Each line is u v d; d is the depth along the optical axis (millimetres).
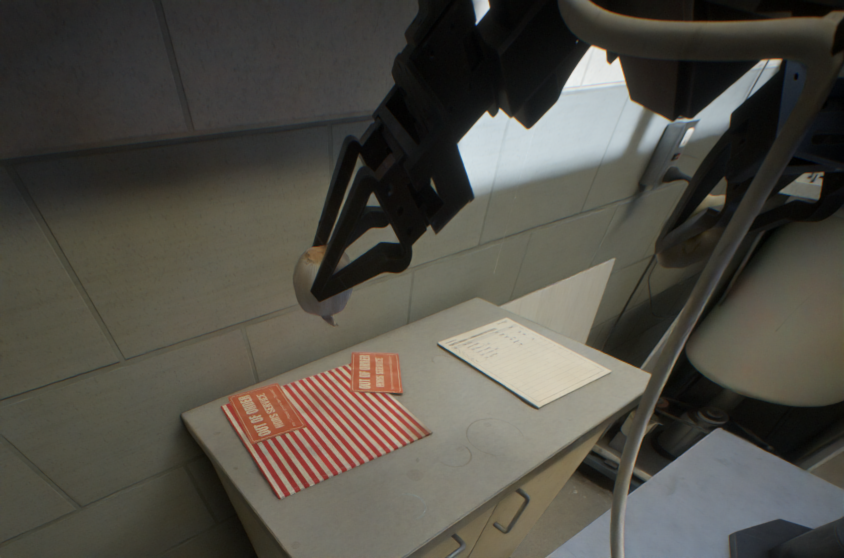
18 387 447
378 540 444
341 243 220
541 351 691
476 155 606
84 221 386
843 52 92
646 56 110
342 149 242
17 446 489
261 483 502
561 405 599
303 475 505
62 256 394
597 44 116
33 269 387
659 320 1785
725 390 1369
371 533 451
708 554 464
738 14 128
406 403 606
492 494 487
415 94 191
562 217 841
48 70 313
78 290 420
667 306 1716
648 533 484
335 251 225
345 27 406
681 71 147
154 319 486
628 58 166
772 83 185
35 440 498
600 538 480
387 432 557
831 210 241
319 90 429
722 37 99
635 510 507
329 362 683
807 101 98
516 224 768
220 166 422
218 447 546
